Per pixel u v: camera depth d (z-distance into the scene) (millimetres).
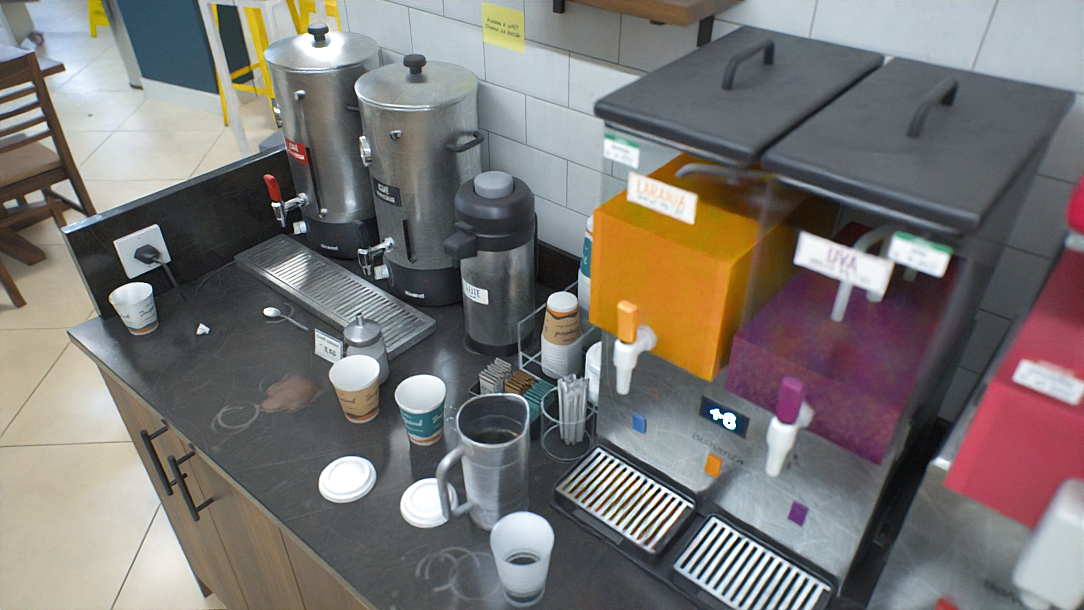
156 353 1425
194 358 1413
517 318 1366
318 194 1547
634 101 814
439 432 1236
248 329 1481
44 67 3046
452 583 1037
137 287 1473
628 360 900
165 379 1368
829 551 966
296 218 1760
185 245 1572
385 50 1593
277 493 1161
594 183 1381
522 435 1001
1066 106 797
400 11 1508
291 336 1463
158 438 1493
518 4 1305
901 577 883
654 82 857
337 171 1526
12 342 2861
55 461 2397
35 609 1999
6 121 4458
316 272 1625
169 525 2200
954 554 820
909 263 676
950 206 633
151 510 2242
